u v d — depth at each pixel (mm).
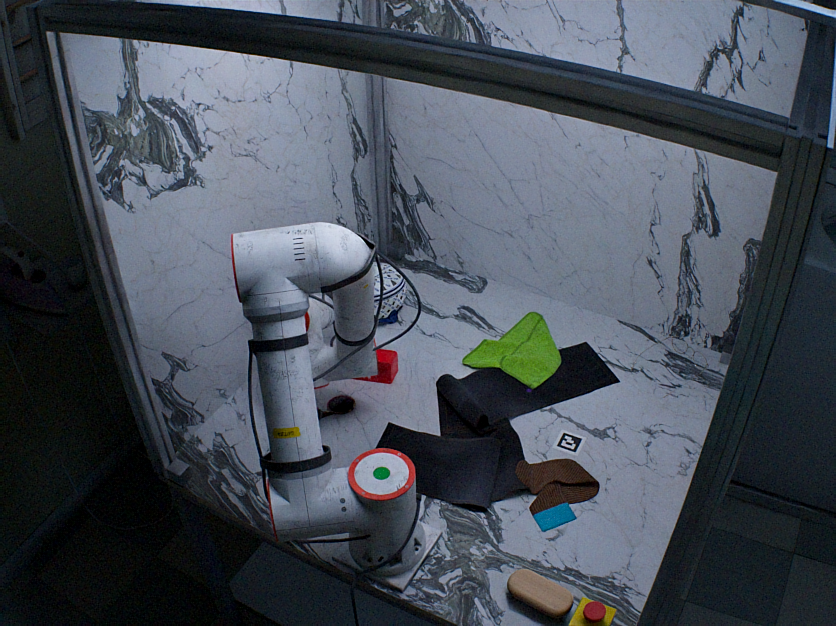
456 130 1970
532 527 1548
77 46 1152
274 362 1326
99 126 1256
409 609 1454
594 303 2053
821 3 984
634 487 1615
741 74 1521
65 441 2391
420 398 1840
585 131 1793
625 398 1822
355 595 2026
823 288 1992
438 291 2150
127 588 2275
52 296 1865
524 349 1930
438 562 1490
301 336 1343
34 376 2203
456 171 2041
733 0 1439
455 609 1405
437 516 1577
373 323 1571
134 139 1341
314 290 1346
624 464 1666
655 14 1546
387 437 1745
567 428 1755
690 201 1752
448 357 1947
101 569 2324
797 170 649
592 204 1893
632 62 1637
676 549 984
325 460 1360
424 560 1487
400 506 1359
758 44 1464
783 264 697
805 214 658
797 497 2425
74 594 2240
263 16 873
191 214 1546
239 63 1530
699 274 1844
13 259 1869
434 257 2243
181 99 1417
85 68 1184
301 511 1338
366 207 2173
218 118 1529
